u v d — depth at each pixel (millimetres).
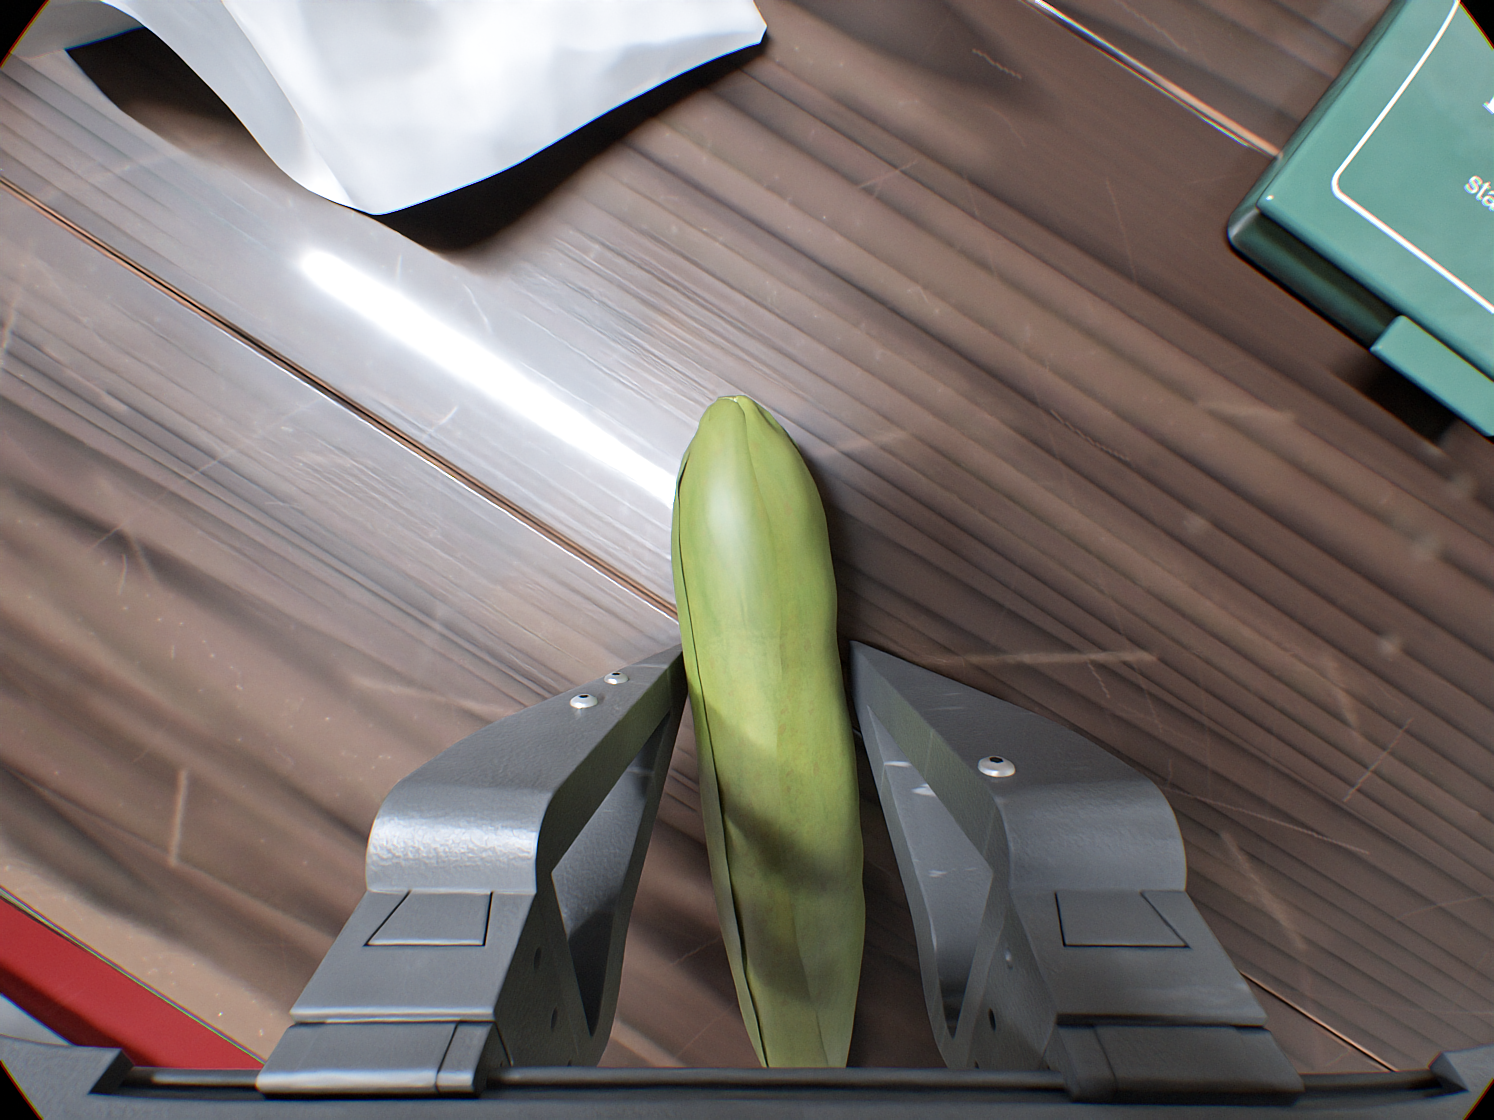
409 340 155
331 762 163
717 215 150
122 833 166
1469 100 124
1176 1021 56
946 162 147
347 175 130
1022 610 152
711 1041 163
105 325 158
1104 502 150
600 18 130
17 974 216
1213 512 149
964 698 101
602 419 154
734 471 114
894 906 158
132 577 162
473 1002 58
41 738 166
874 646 154
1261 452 147
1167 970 59
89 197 156
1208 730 152
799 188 148
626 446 154
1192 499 149
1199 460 148
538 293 153
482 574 158
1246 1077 52
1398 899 152
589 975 93
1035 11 144
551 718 94
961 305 148
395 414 156
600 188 150
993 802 70
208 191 155
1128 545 150
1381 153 126
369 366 156
